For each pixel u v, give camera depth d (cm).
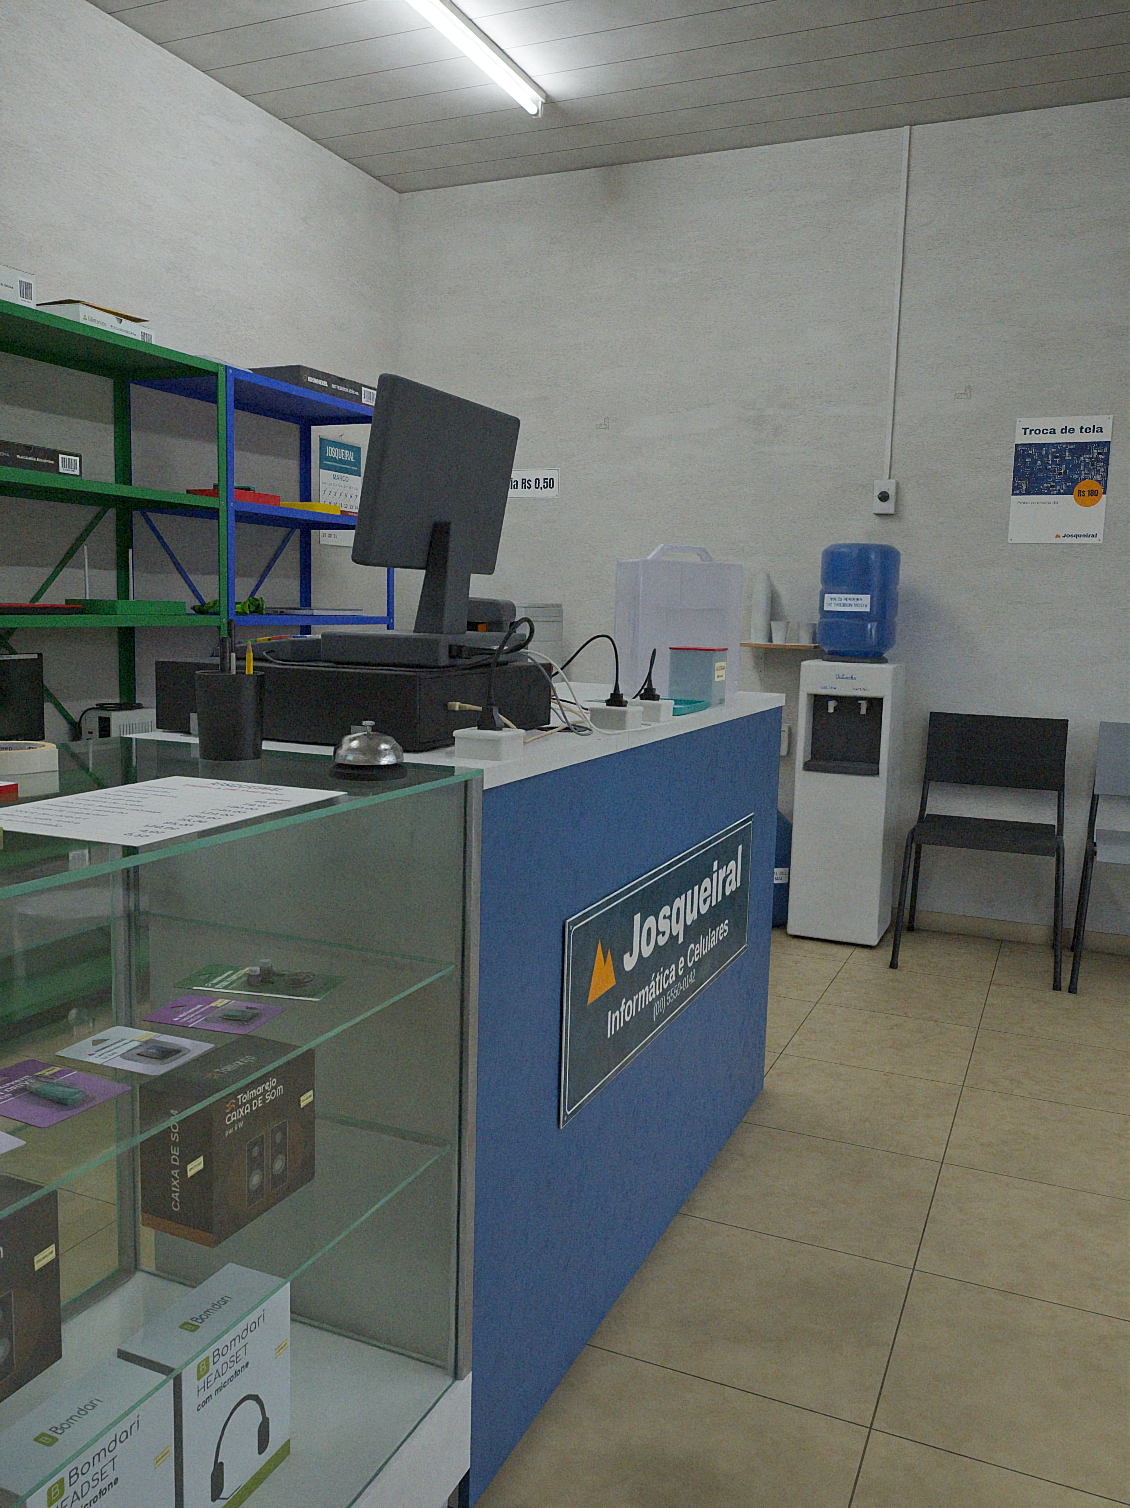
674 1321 191.2
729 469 445.0
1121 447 391.4
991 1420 169.7
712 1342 186.0
